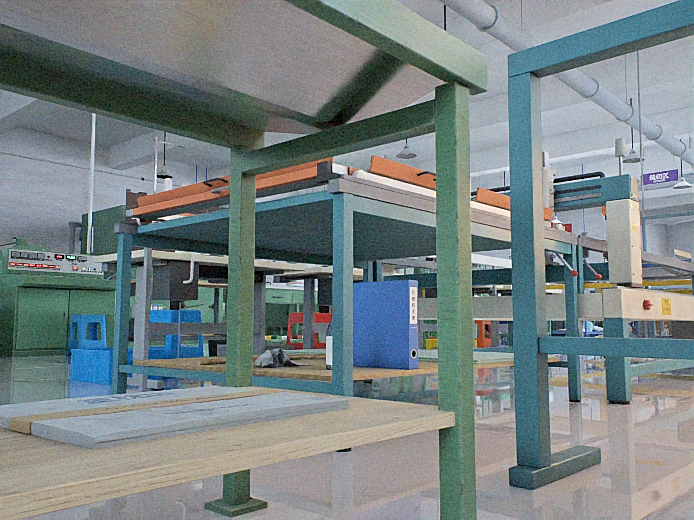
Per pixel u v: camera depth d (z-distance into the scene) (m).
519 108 1.561
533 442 1.474
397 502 1.322
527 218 1.525
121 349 2.741
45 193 12.382
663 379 4.381
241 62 0.920
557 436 2.113
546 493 1.403
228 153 13.848
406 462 1.700
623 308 3.018
